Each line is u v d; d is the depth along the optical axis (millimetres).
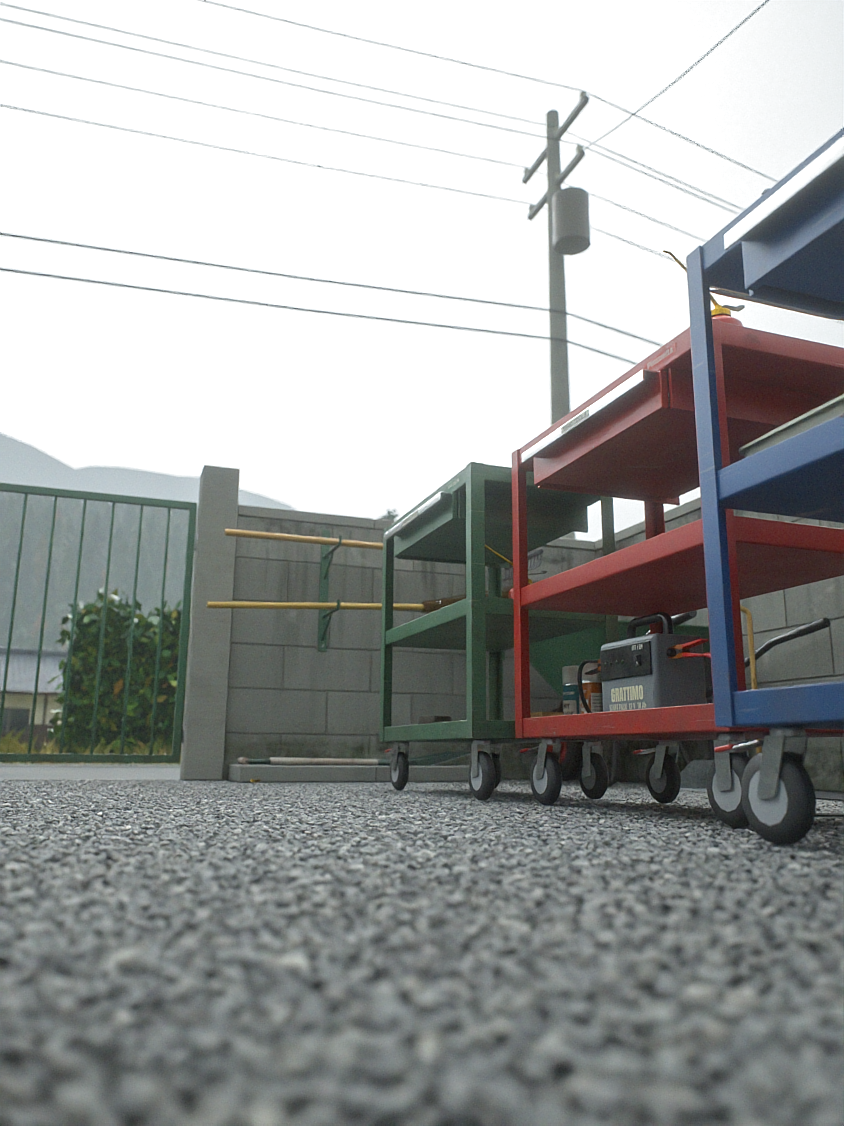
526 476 2329
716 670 1188
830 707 1002
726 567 1237
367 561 4062
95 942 528
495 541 2636
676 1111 285
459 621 2334
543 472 2027
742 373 1636
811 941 541
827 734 1507
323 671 3884
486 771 2127
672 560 1588
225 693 3689
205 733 3628
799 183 1064
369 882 785
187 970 465
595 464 1933
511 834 1273
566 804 2046
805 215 1097
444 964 484
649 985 441
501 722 2160
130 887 745
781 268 1142
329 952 492
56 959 493
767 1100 294
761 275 1166
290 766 3431
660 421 1682
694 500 3753
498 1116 287
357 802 2054
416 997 419
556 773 1959
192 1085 297
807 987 436
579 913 660
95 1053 338
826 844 1137
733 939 541
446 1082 304
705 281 1321
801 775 1094
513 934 557
